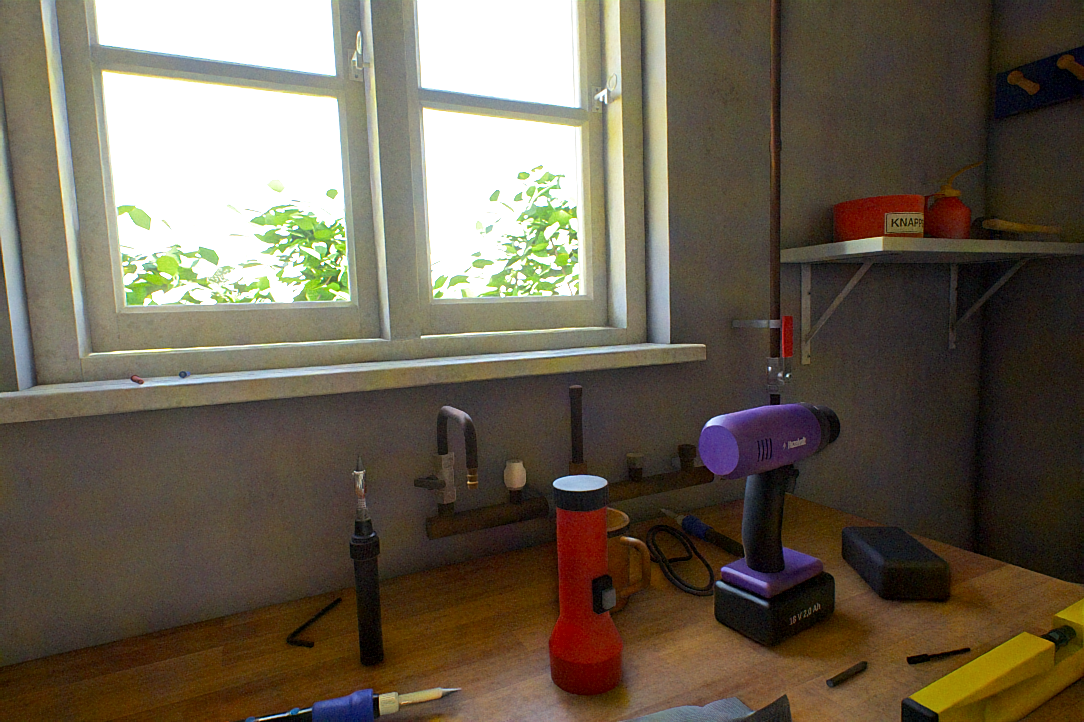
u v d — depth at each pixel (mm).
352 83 824
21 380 609
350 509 751
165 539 665
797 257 993
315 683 560
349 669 580
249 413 693
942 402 1288
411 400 776
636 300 993
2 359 592
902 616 640
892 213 939
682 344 940
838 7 1069
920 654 561
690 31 931
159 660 607
